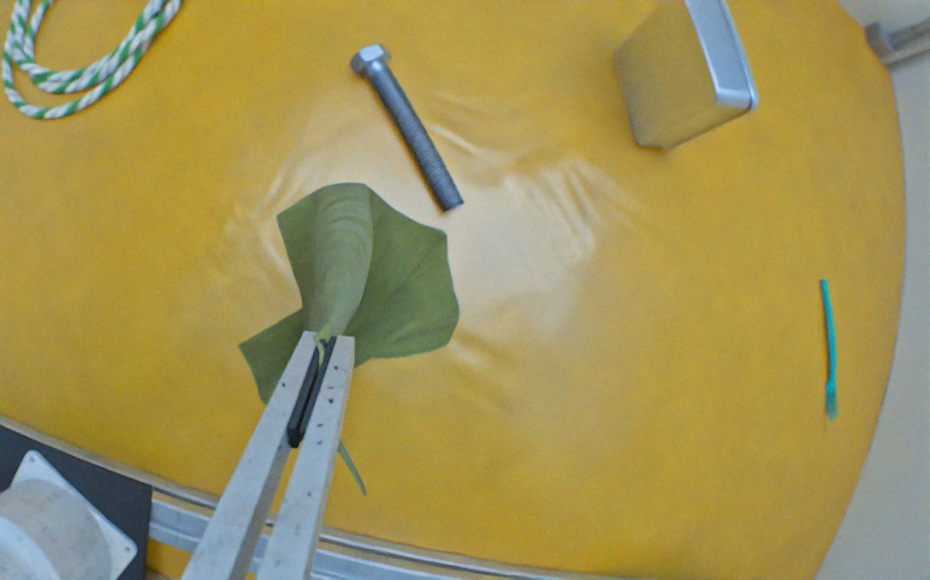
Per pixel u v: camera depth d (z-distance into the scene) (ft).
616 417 1.014
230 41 1.007
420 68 0.955
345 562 1.041
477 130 0.962
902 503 0.559
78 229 1.147
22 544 0.870
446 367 1.065
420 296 1.006
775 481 0.938
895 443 0.668
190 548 1.098
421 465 1.111
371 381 1.097
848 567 0.755
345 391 0.359
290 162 1.041
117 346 1.181
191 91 1.043
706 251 0.900
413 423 1.098
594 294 0.979
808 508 0.916
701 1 0.473
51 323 1.204
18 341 1.233
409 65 0.957
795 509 0.930
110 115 1.083
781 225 0.825
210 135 1.056
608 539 1.065
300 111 1.016
